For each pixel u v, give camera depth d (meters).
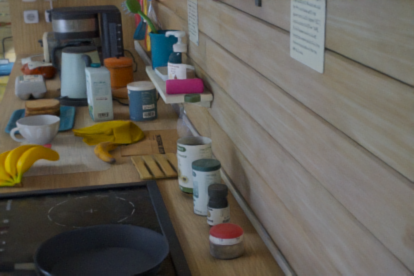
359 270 0.920
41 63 2.973
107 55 2.817
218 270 1.275
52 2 3.515
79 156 1.928
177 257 1.304
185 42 2.129
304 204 1.124
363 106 0.854
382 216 0.832
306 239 1.133
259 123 1.355
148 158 1.852
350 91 0.890
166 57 2.051
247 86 1.419
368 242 0.881
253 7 1.313
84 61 2.444
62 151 1.975
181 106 2.281
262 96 1.313
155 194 1.614
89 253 1.337
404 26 0.730
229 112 1.610
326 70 0.967
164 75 1.922
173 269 1.275
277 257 1.294
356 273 0.932
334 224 0.996
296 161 1.156
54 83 2.859
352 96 0.885
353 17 0.858
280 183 1.250
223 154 1.727
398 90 0.758
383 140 0.808
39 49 3.585
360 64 0.863
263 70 1.287
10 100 2.590
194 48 1.984
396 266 0.807
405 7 0.724
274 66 1.214
